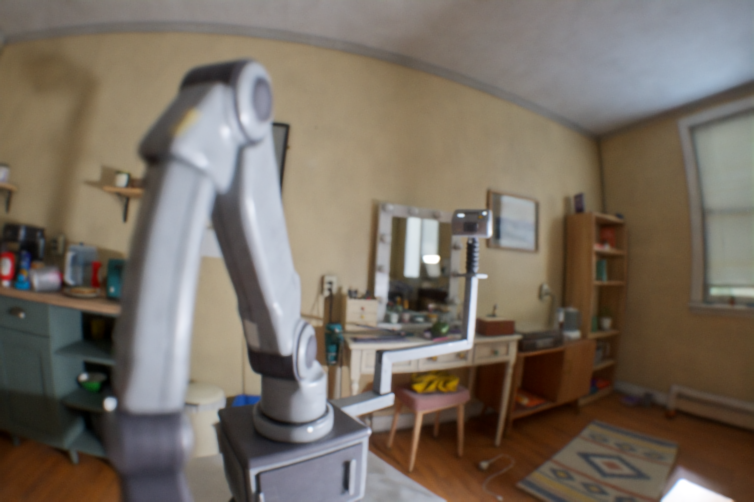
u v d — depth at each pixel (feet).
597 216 7.343
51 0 3.071
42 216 4.069
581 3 3.900
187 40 5.133
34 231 3.540
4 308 2.535
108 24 4.359
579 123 8.301
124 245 4.704
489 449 5.224
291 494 1.090
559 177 8.122
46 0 3.005
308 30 5.680
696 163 5.649
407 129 6.605
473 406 6.784
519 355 5.584
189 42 5.149
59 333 3.039
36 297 2.729
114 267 3.437
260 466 1.016
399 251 6.115
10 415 2.364
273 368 1.122
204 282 5.184
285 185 5.740
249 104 0.641
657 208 6.867
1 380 2.383
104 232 4.569
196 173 0.511
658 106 6.145
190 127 0.502
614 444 4.605
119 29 4.553
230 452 1.173
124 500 0.330
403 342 4.724
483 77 6.975
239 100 0.611
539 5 4.262
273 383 1.231
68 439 2.800
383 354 1.854
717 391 4.422
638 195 7.512
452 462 4.842
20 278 2.720
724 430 3.703
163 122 0.501
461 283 6.834
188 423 0.494
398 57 6.512
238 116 0.630
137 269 0.425
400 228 6.146
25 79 3.764
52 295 2.871
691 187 5.743
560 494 3.512
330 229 5.976
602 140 8.773
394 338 4.926
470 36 5.538
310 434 1.218
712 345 4.853
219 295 5.260
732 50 3.155
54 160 4.170
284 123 5.706
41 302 2.804
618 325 7.553
